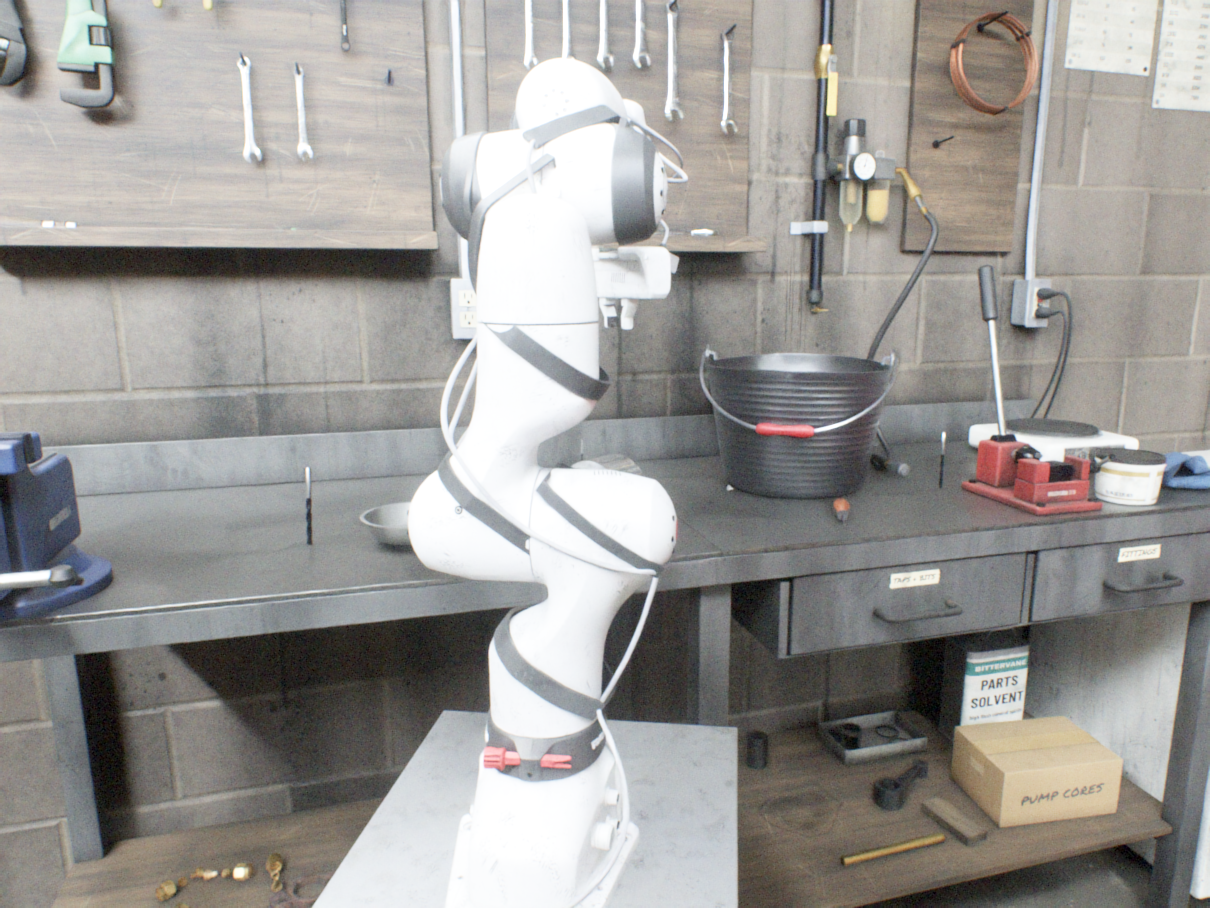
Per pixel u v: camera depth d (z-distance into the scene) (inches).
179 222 59.07
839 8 70.34
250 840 65.49
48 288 58.32
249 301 62.06
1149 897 69.79
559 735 32.50
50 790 64.83
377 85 60.91
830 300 75.38
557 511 30.59
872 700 85.48
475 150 31.76
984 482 61.91
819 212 70.96
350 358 64.82
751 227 71.93
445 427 30.62
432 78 62.59
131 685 65.01
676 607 77.07
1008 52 74.63
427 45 62.15
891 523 54.22
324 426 65.25
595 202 31.46
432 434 66.70
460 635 71.73
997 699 78.07
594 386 30.33
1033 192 78.34
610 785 34.34
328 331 64.00
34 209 56.52
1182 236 85.03
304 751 69.87
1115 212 82.16
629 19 64.96
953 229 76.56
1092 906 71.24
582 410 30.79
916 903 71.55
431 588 44.30
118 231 54.72
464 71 63.11
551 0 63.10
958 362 80.55
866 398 58.28
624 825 29.88
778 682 81.83
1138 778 74.95
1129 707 75.41
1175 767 66.73
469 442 31.15
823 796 71.09
